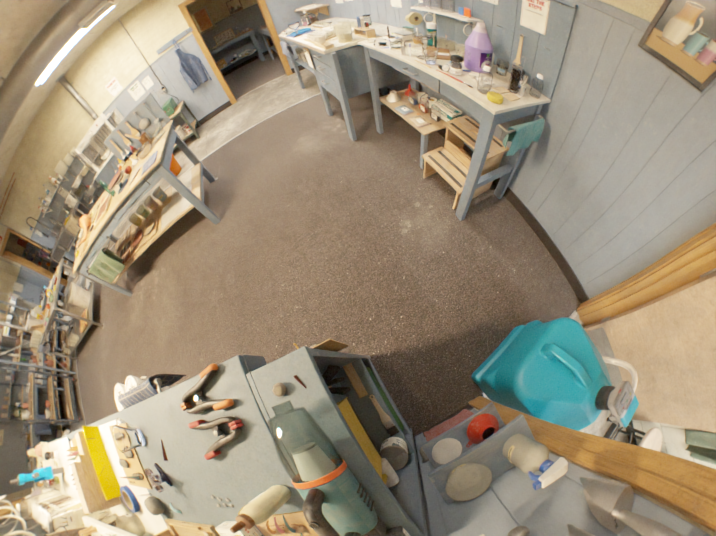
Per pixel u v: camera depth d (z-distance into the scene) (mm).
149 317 1656
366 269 1525
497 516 240
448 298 1384
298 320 1465
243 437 354
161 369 1450
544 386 639
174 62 1657
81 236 1141
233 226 1832
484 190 1594
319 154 1981
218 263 1721
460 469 427
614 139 519
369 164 1849
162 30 1092
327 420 356
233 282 1635
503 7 509
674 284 365
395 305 1417
